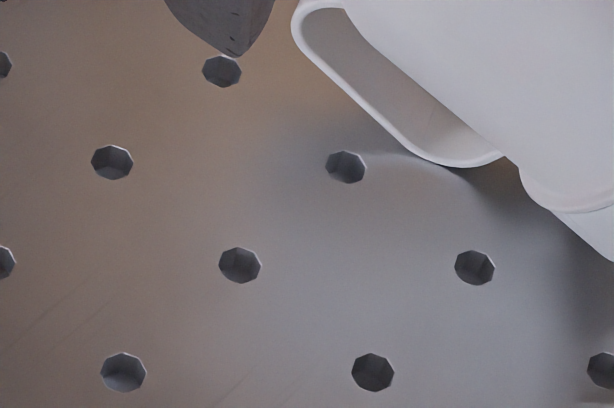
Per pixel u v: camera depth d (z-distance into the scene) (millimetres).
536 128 465
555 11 439
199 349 499
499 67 450
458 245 536
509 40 443
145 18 557
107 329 497
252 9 301
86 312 498
